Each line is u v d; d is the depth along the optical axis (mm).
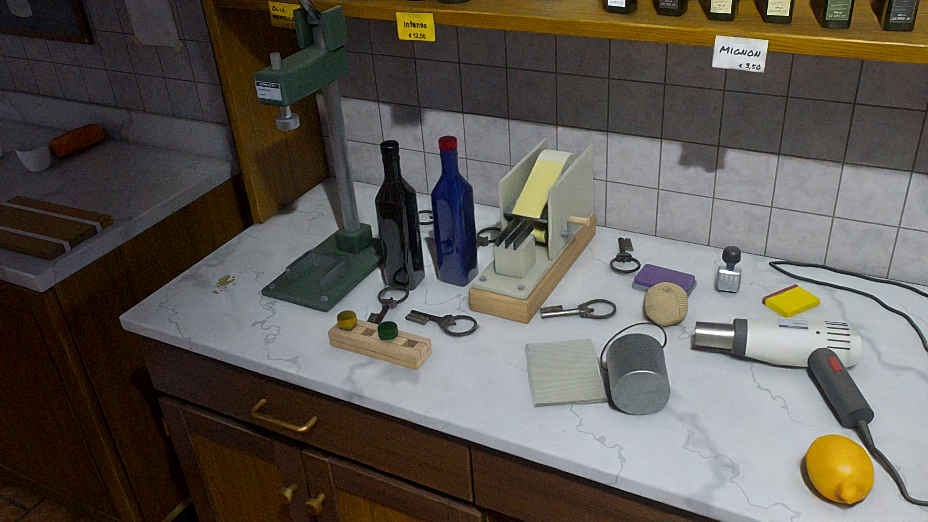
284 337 1399
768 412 1170
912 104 1279
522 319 1383
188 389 1523
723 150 1458
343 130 1490
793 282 1445
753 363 1264
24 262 1679
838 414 1134
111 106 2193
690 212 1548
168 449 2050
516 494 1229
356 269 1547
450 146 1375
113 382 1854
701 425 1156
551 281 1446
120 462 1921
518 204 1445
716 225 1536
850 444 1011
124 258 1813
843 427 1135
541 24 1247
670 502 1069
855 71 1294
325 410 1352
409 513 1387
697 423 1160
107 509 2040
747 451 1108
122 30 2029
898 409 1158
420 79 1685
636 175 1563
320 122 1867
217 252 1664
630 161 1554
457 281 1493
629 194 1590
